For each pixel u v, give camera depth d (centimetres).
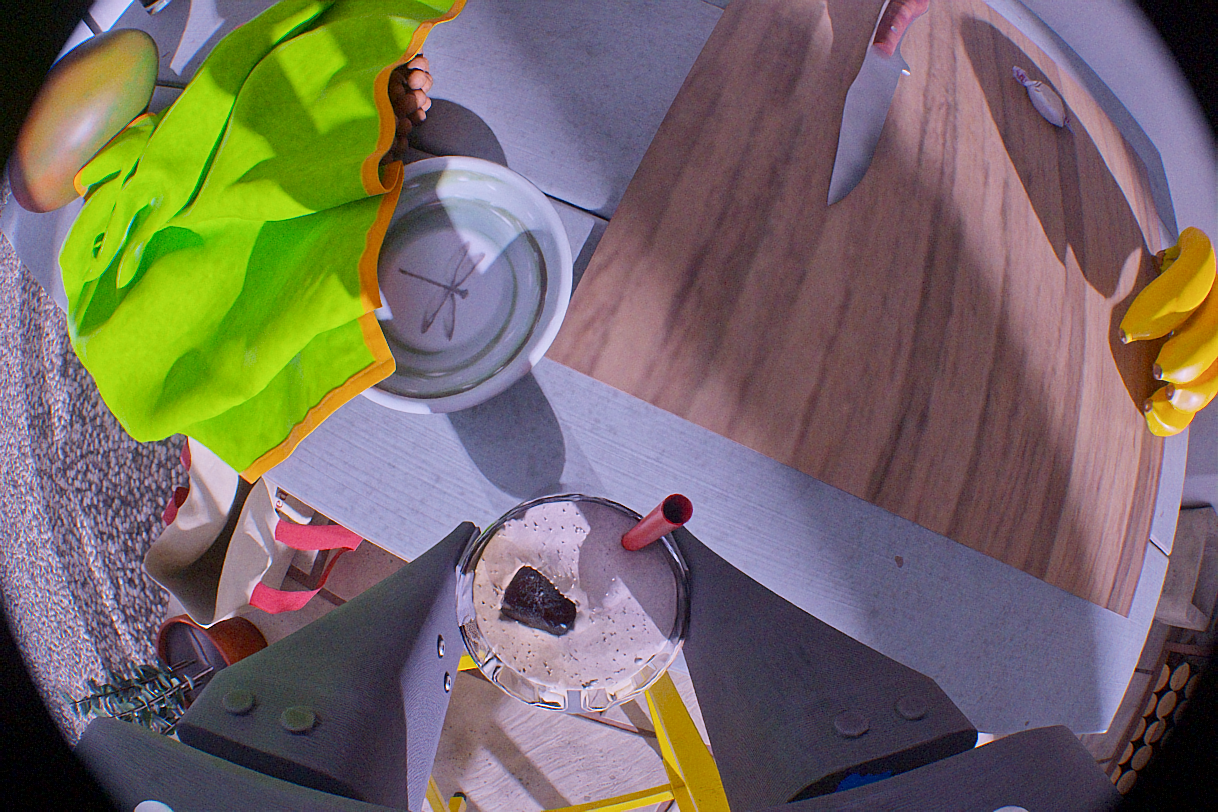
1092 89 27.7
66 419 79.8
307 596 72.2
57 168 12.2
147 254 17.4
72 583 73.8
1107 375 22.3
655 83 21.5
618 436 19.3
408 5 20.8
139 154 15.1
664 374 19.5
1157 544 22.1
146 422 16.7
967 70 24.2
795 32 22.7
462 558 9.3
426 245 18.7
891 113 22.5
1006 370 21.2
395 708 5.1
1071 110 25.7
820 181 21.3
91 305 16.4
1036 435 21.0
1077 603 20.5
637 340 19.5
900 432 20.1
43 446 77.2
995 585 20.0
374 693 5.0
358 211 16.5
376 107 16.5
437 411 16.5
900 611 19.4
